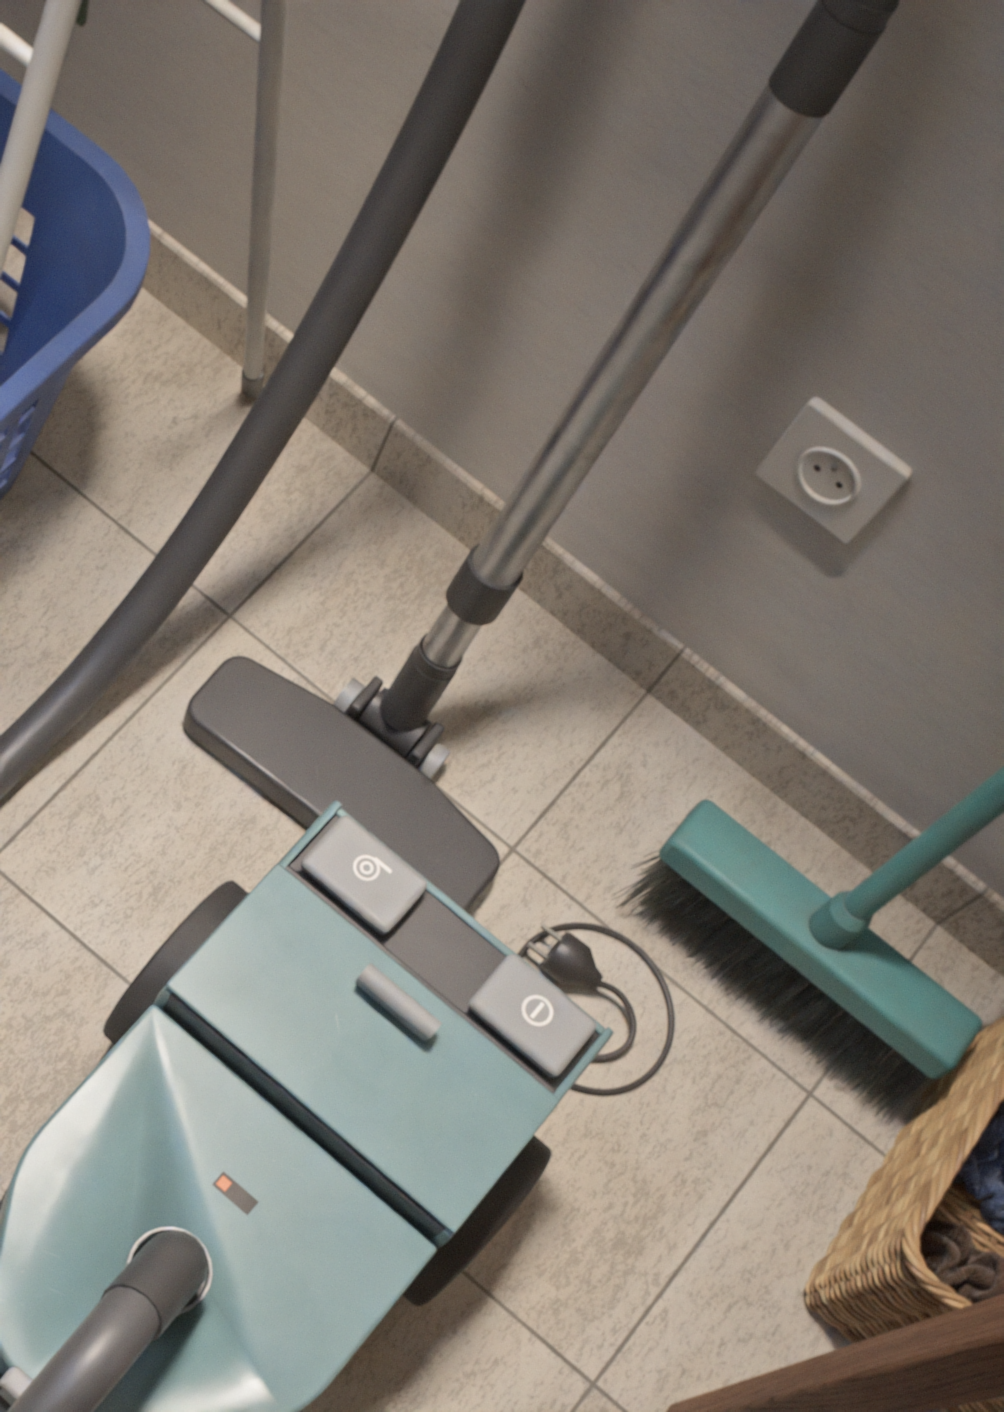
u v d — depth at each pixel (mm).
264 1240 1212
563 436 1258
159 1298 1081
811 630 1439
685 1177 1483
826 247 1191
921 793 1486
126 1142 1222
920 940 1568
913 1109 1521
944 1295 1276
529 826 1562
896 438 1259
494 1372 1420
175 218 1596
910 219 1138
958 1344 1013
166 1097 1234
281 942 1246
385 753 1530
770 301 1249
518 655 1610
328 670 1586
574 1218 1463
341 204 1452
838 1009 1470
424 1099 1223
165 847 1521
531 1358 1426
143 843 1520
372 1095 1220
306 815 1518
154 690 1563
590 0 1178
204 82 1457
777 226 1204
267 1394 1182
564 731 1593
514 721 1590
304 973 1241
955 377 1195
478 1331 1428
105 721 1550
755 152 1065
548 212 1321
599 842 1564
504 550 1345
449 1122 1220
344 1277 1210
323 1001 1236
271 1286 1203
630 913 1532
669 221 1257
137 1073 1237
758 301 1255
